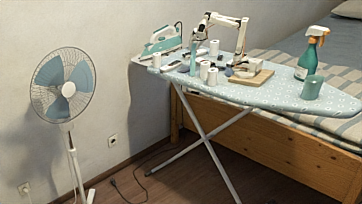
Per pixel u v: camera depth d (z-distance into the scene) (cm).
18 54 180.0
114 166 260.6
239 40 148.2
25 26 174.2
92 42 197.2
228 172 234.9
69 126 188.0
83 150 237.4
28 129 207.1
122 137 249.0
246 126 202.9
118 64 213.8
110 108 229.3
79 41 192.9
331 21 270.3
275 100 140.6
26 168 221.8
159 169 254.4
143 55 202.0
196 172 242.5
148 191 240.1
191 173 243.0
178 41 201.2
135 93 233.0
